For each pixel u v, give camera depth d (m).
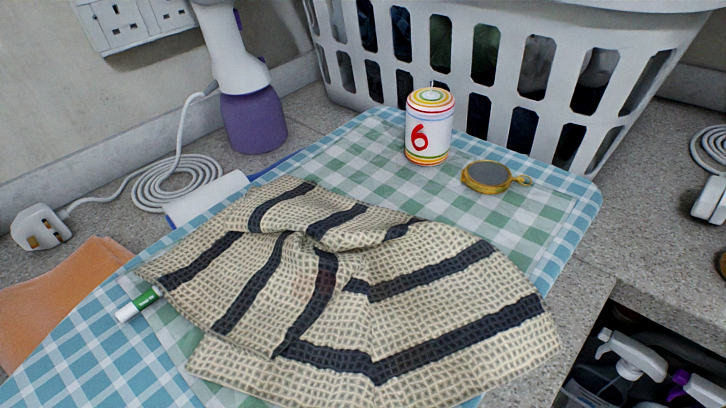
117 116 0.552
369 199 0.383
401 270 0.314
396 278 0.309
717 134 0.575
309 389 0.248
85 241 0.468
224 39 0.504
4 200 0.486
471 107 0.556
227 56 0.518
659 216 0.469
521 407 0.321
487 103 0.528
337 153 0.443
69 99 0.501
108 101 0.535
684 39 0.343
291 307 0.282
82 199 0.496
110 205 0.536
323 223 0.319
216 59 0.520
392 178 0.406
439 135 0.388
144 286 0.319
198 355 0.269
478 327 0.274
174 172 0.581
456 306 0.287
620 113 0.633
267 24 0.664
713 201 0.430
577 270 0.418
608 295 0.395
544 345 0.276
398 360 0.260
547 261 0.318
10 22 0.429
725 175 0.470
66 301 0.405
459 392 0.243
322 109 0.702
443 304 0.289
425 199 0.379
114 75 0.527
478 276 0.305
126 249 0.465
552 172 0.400
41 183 0.508
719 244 0.433
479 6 0.406
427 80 0.522
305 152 0.449
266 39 0.676
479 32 0.493
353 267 0.291
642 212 0.475
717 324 0.366
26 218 0.449
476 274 0.306
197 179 0.569
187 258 0.334
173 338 0.283
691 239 0.441
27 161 0.497
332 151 0.446
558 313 0.382
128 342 0.284
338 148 0.450
